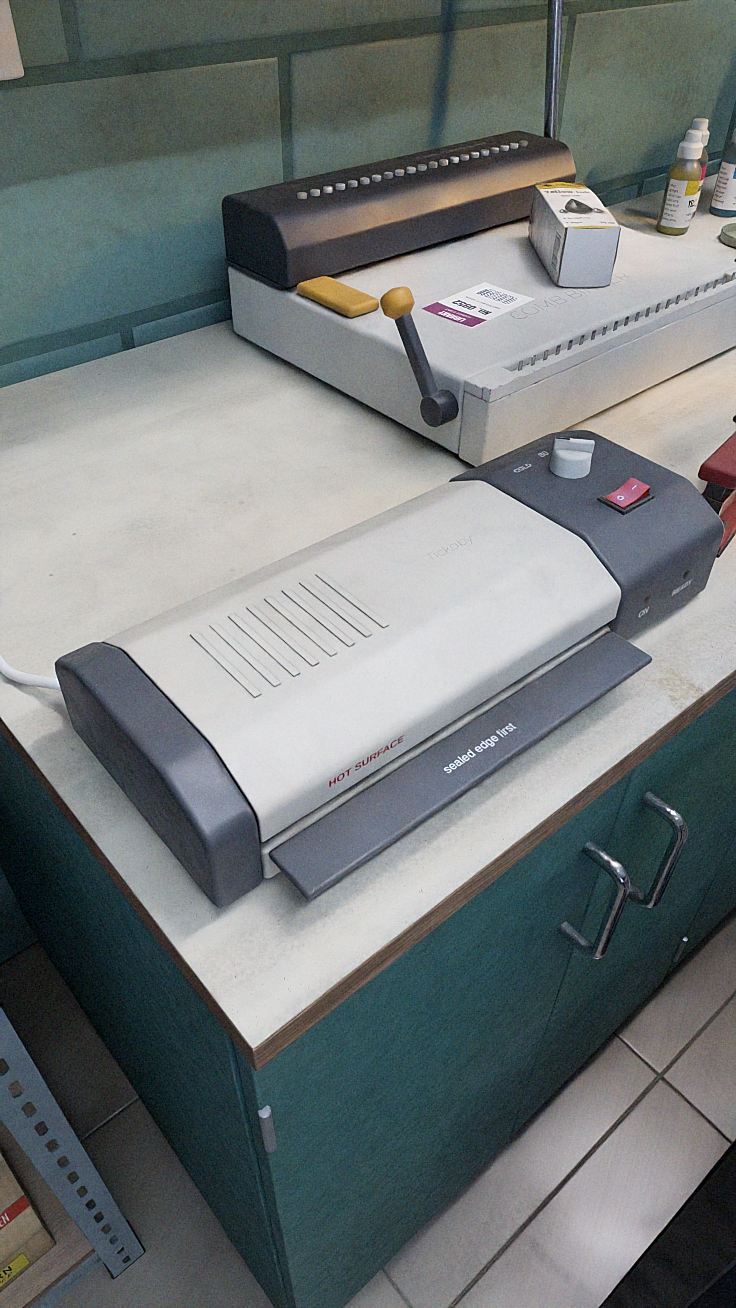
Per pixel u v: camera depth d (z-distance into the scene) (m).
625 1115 1.087
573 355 0.677
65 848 0.553
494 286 0.779
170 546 0.610
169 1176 1.029
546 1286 0.956
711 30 1.155
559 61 0.897
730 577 0.594
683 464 0.700
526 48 0.972
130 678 0.409
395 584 0.466
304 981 0.381
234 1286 0.952
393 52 0.868
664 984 1.211
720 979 1.218
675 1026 1.169
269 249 0.751
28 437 0.715
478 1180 1.031
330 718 0.405
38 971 1.210
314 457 0.699
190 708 0.398
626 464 0.556
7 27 0.612
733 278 0.794
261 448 0.708
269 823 0.385
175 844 0.405
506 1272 0.965
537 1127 1.074
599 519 0.511
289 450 0.706
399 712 0.417
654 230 1.116
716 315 0.794
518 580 0.472
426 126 0.939
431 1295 0.949
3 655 0.527
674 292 0.780
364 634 0.435
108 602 0.565
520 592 0.469
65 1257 0.884
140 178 0.773
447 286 0.779
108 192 0.761
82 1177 0.778
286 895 0.411
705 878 0.935
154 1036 0.636
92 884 0.532
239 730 0.390
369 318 0.725
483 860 0.427
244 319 0.827
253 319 0.816
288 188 0.781
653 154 1.210
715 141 1.286
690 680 0.520
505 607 0.462
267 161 0.843
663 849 0.732
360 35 0.838
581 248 0.757
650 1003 1.191
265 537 0.619
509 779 0.464
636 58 1.092
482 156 0.869
